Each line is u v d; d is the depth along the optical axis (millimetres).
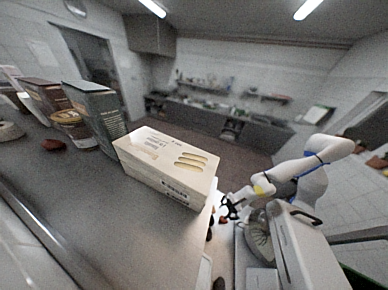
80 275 160
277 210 453
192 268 205
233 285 491
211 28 2151
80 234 222
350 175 1163
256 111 2779
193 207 279
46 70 1560
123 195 296
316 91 2074
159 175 237
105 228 235
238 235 622
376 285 426
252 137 2644
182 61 2866
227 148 2857
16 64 1339
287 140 2350
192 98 3311
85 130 371
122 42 2353
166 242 230
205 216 281
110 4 1846
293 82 2203
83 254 201
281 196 1730
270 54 2123
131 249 214
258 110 2747
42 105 379
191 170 233
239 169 2271
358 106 1348
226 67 2536
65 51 1738
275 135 2397
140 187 321
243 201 505
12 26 1240
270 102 2550
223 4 1349
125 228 239
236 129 2795
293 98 2338
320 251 331
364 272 870
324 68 1928
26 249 151
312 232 372
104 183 316
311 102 2098
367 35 1501
